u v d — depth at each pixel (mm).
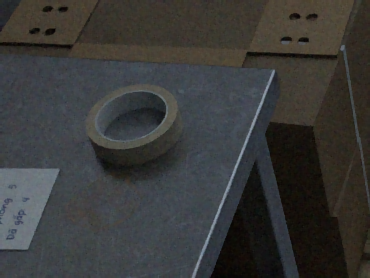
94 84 1194
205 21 1759
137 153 1087
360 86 1791
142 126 1136
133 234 1033
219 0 1792
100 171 1099
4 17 2182
